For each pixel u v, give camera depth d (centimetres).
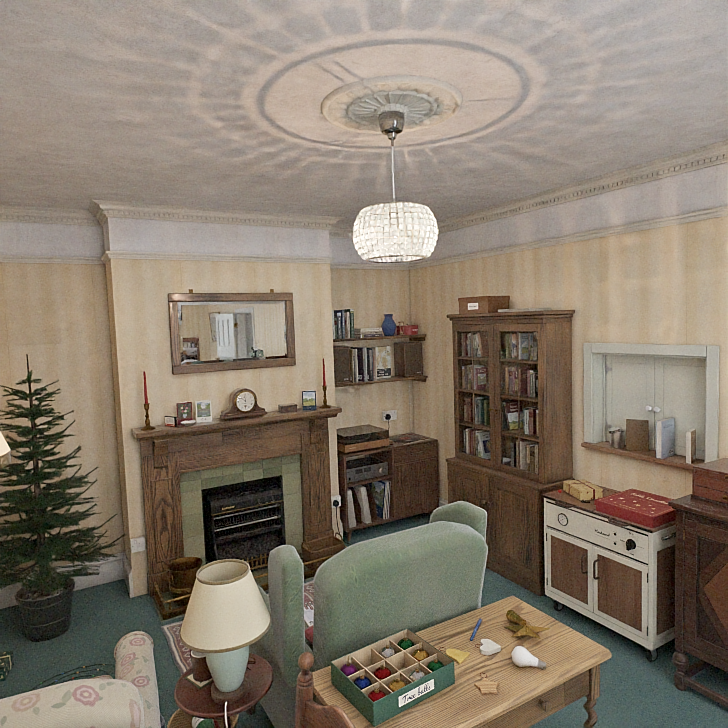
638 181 315.3
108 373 393.4
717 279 283.5
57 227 373.4
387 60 172.6
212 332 392.0
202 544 395.0
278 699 216.8
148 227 368.7
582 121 233.9
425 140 251.6
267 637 220.9
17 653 313.6
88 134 228.5
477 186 344.2
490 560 394.8
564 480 362.9
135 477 371.7
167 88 187.2
